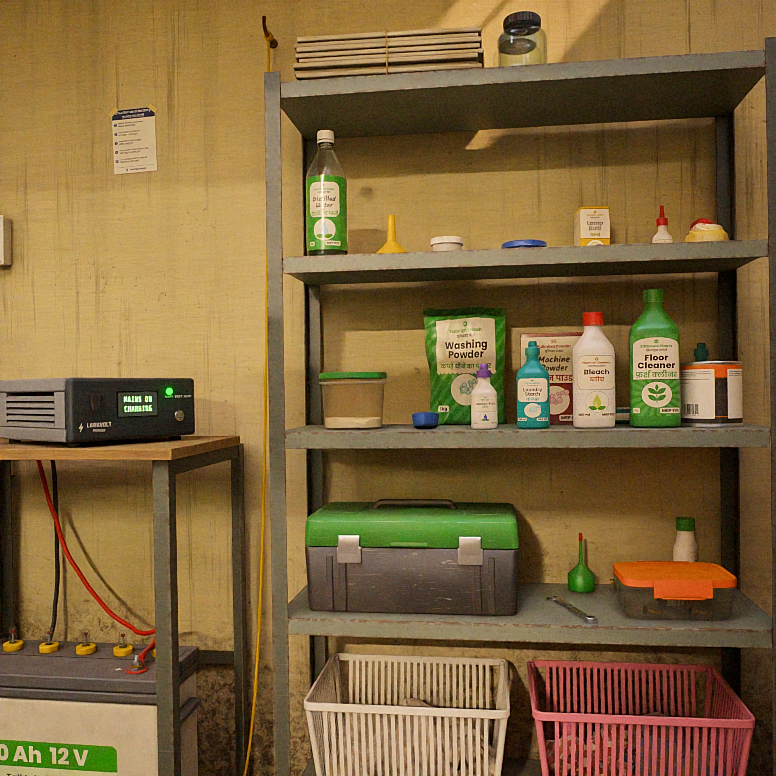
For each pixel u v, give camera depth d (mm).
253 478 1736
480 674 1623
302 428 1533
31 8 1803
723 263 1460
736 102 1489
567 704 1591
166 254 1761
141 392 1441
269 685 1735
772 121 1277
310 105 1479
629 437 1312
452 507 1489
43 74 1799
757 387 1588
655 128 1612
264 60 1726
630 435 1312
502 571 1386
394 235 1446
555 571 1647
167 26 1758
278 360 1396
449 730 1506
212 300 1747
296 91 1388
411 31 1386
